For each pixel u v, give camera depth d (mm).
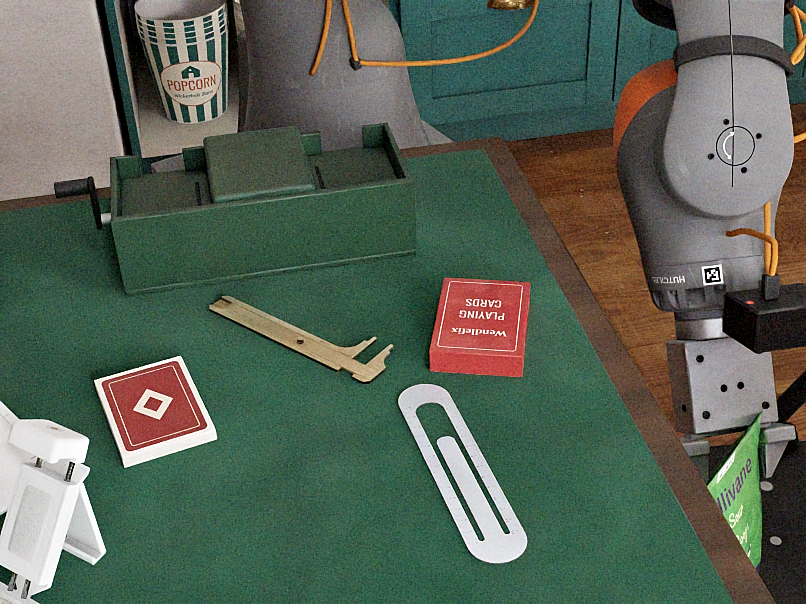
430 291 927
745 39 860
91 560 708
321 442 792
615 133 954
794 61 881
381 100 1262
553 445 782
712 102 859
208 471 773
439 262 959
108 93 2331
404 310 908
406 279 941
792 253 2261
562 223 2371
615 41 2482
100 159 2407
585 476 758
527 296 885
